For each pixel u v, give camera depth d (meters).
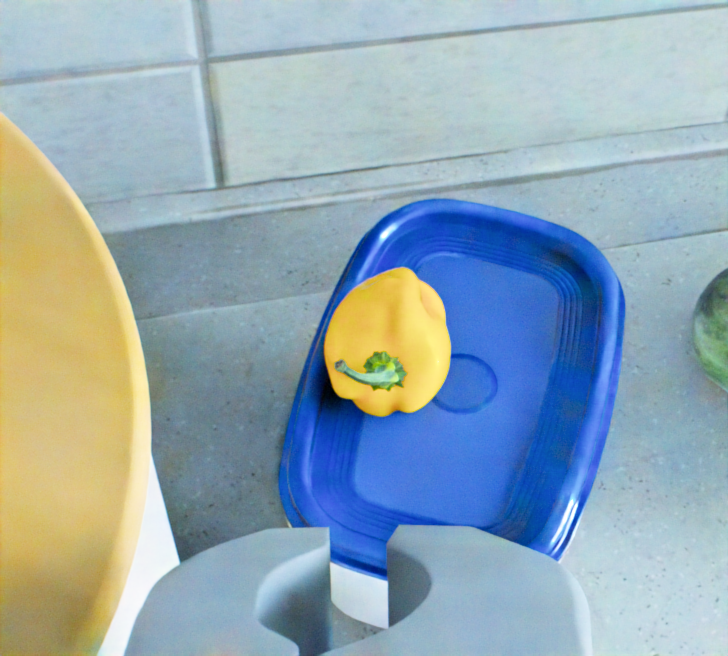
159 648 0.206
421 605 0.223
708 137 0.584
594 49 0.535
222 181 0.539
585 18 0.519
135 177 0.523
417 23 0.498
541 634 0.215
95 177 0.517
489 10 0.502
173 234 0.532
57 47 0.461
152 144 0.511
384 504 0.467
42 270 0.313
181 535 0.536
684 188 0.601
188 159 0.523
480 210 0.516
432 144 0.555
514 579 0.236
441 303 0.483
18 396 0.298
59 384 0.301
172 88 0.491
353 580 0.486
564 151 0.569
